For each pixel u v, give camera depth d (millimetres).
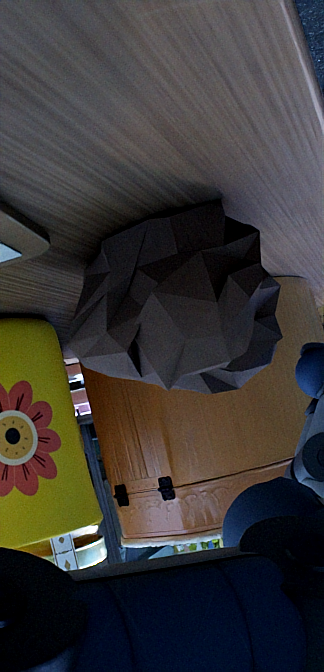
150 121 161
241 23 128
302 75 155
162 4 116
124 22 119
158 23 122
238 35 132
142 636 58
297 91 163
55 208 202
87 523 313
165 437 366
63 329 387
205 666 59
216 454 357
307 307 399
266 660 61
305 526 77
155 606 60
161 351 219
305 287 405
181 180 205
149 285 224
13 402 305
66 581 61
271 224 277
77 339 242
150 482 378
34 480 301
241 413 359
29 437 305
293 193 243
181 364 220
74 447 325
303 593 65
